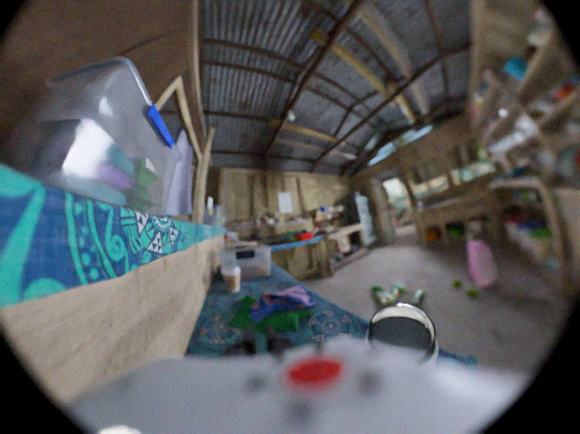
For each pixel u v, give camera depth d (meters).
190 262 0.314
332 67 1.133
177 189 0.842
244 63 1.071
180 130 0.888
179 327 0.127
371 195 3.075
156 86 0.331
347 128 2.286
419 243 1.666
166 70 0.350
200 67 0.878
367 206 2.964
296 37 0.774
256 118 1.691
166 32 0.208
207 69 0.994
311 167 3.048
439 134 1.335
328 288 1.421
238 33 0.699
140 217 0.092
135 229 0.078
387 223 2.763
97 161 0.059
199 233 0.341
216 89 1.230
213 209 1.902
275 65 1.178
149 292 0.099
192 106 0.851
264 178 2.518
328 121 2.071
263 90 1.431
